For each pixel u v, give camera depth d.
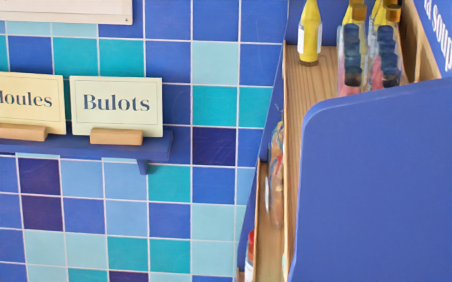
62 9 2.148
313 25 1.964
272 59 2.155
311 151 1.188
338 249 1.236
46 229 2.374
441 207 1.201
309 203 1.215
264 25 2.128
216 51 2.161
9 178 2.331
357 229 1.223
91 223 2.355
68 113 2.251
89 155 2.159
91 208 2.339
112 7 2.135
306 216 1.222
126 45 2.175
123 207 2.329
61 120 2.187
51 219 2.362
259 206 2.035
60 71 2.214
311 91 1.885
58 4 2.144
